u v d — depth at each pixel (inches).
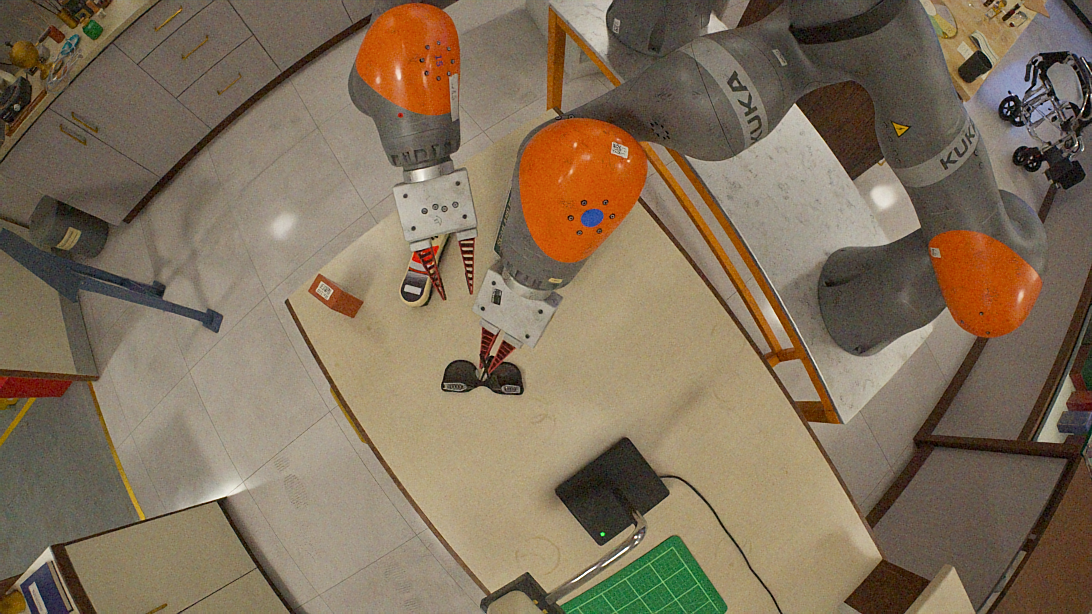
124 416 61.94
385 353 29.00
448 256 30.17
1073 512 27.53
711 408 28.50
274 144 71.68
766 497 27.35
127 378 63.32
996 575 29.28
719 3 62.06
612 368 28.95
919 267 21.92
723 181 32.40
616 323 29.46
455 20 76.65
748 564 26.30
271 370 64.31
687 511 27.26
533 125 32.01
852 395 29.50
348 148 71.20
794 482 27.50
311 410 63.34
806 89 16.78
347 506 60.79
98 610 26.14
